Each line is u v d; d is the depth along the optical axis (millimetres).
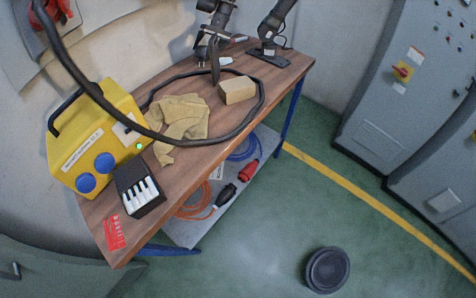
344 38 1084
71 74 122
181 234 787
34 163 279
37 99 236
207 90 513
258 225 1062
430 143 665
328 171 1281
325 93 1602
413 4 312
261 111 460
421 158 727
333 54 1259
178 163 369
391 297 594
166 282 813
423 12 295
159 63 573
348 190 1178
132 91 530
